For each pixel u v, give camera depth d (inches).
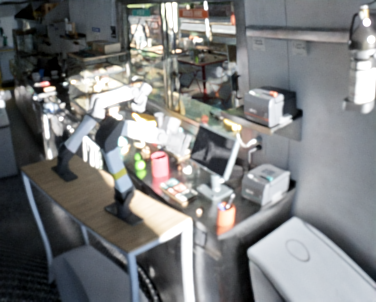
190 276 48.48
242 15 63.32
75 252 68.39
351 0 44.31
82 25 151.19
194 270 48.89
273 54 57.73
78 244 83.59
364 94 38.18
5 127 129.69
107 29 124.87
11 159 130.22
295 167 53.79
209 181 61.18
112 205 53.22
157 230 45.46
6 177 128.36
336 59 47.03
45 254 77.56
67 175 64.64
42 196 114.71
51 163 70.99
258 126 50.82
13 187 119.88
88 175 65.17
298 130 52.25
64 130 117.43
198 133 61.36
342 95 45.99
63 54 184.92
